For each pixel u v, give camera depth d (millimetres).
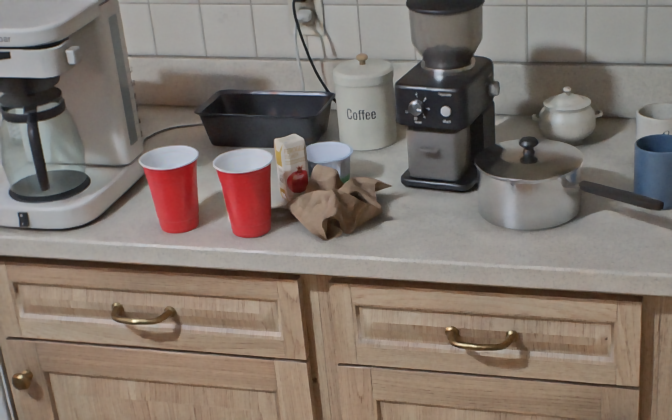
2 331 2252
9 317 2208
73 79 2144
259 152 2024
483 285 1961
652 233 1940
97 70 2124
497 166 1974
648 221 1978
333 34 2457
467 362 2013
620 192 1868
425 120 2076
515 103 2414
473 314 1977
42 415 2297
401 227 2018
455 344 1954
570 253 1899
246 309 2076
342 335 2049
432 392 2057
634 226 1966
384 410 2108
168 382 2193
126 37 2573
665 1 2268
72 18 1990
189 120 2522
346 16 2433
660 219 1981
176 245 2016
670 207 2006
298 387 2121
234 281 2053
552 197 1953
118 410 2247
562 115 2231
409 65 2432
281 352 2096
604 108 2375
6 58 1962
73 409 2273
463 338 1997
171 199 2017
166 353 2158
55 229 2099
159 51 2569
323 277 2028
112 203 2157
